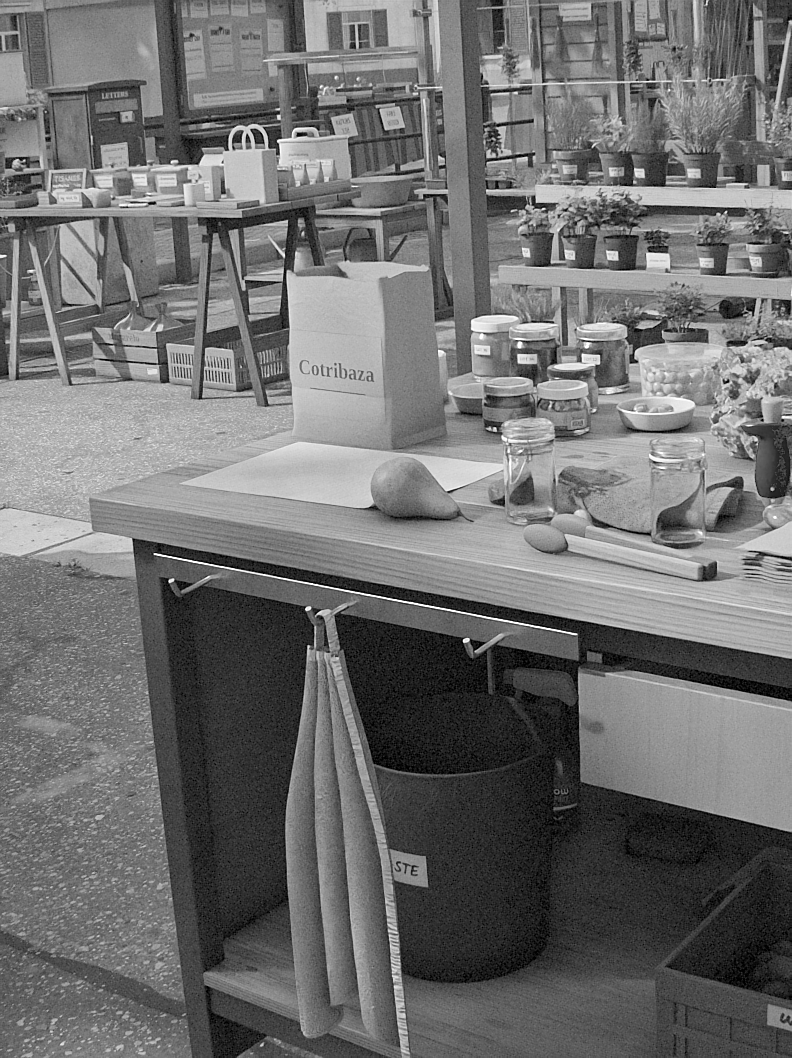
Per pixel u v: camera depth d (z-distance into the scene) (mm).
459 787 1826
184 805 1903
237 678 2008
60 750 3337
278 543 1661
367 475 1830
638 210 5434
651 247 5589
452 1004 1868
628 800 2346
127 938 2600
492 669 2516
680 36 13286
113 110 9168
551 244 5715
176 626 1856
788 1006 1590
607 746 1490
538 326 2207
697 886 2094
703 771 1434
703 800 1441
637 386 2209
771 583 1401
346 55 8244
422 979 1924
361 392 1950
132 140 9313
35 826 3005
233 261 6354
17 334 7230
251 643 2021
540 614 1530
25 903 2725
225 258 6361
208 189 6620
